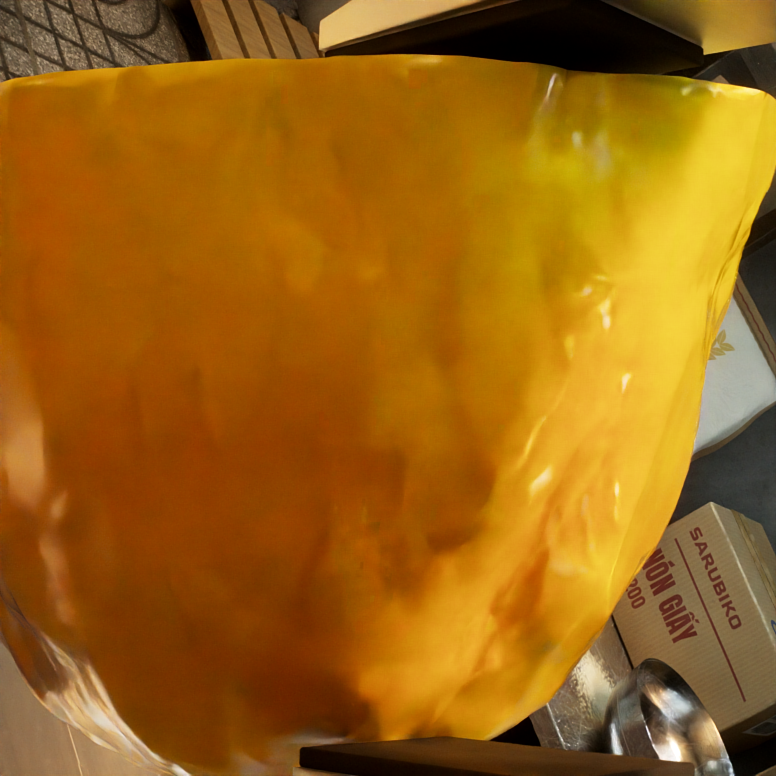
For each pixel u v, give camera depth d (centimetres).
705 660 220.4
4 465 16.2
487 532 15.8
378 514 15.4
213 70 14.6
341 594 15.6
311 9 316.6
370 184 14.7
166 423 15.1
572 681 207.7
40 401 15.5
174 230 14.7
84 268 15.0
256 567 15.5
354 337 14.8
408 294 14.8
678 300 16.7
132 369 15.0
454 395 15.2
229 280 14.7
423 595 16.0
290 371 14.8
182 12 272.0
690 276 16.8
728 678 218.1
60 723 33.5
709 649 220.5
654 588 227.2
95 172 14.9
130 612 16.1
